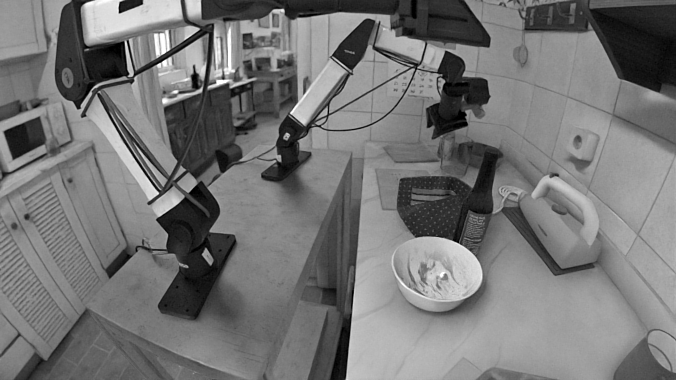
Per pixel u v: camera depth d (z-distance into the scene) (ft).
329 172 2.611
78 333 3.564
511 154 3.266
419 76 3.335
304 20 3.311
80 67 0.771
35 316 2.840
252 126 14.195
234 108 14.553
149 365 1.458
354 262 4.923
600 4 0.891
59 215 3.563
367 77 3.434
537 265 1.671
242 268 1.504
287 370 3.004
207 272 1.367
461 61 1.983
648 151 1.237
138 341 1.096
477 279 1.335
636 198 1.347
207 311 1.220
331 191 2.300
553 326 1.225
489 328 1.276
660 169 1.138
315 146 3.937
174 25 0.815
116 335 1.196
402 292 1.359
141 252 1.536
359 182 4.164
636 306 1.176
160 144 1.115
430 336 1.266
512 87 3.255
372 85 3.479
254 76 14.150
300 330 3.547
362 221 2.145
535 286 1.505
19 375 2.353
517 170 3.109
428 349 1.200
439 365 1.119
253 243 1.700
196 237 1.184
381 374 1.095
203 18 0.748
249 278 1.441
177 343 1.038
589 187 1.873
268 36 16.517
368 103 3.598
